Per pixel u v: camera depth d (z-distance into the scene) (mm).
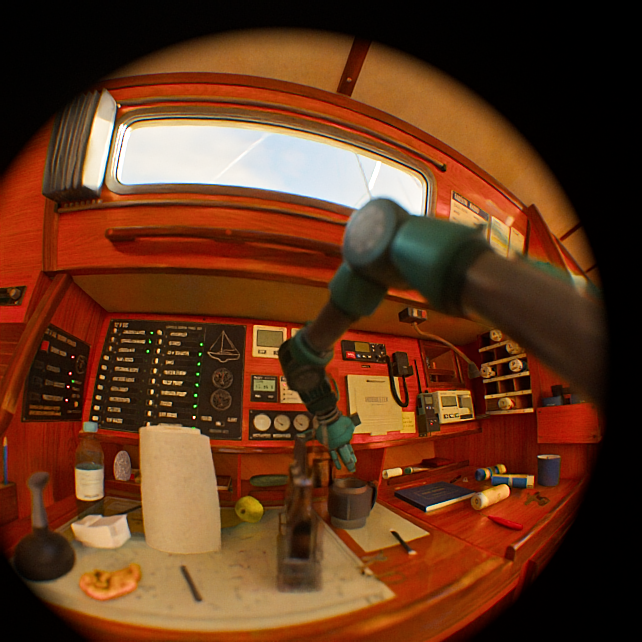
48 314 377
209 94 325
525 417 589
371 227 237
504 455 653
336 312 339
